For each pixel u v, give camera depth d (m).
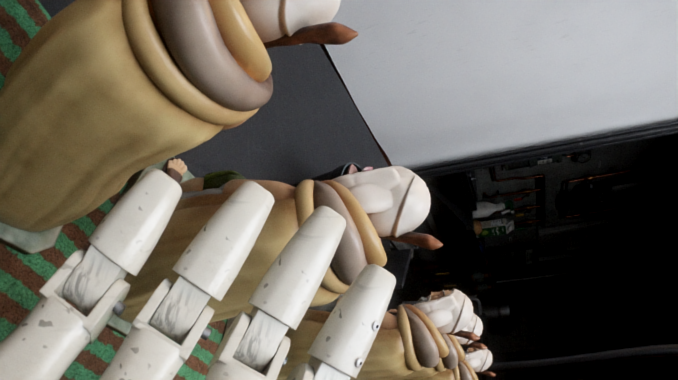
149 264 0.175
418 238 0.174
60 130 0.106
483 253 2.241
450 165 0.796
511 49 0.562
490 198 2.112
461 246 2.450
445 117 0.706
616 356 0.407
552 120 0.669
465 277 2.748
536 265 2.851
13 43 0.174
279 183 0.169
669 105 0.569
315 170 0.523
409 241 0.176
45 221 0.151
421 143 0.786
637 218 1.992
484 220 2.321
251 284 0.162
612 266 2.630
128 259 0.072
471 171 1.885
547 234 2.340
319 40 0.112
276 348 0.082
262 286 0.088
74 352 0.059
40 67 0.091
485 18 0.530
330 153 0.576
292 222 0.150
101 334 0.205
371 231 0.153
